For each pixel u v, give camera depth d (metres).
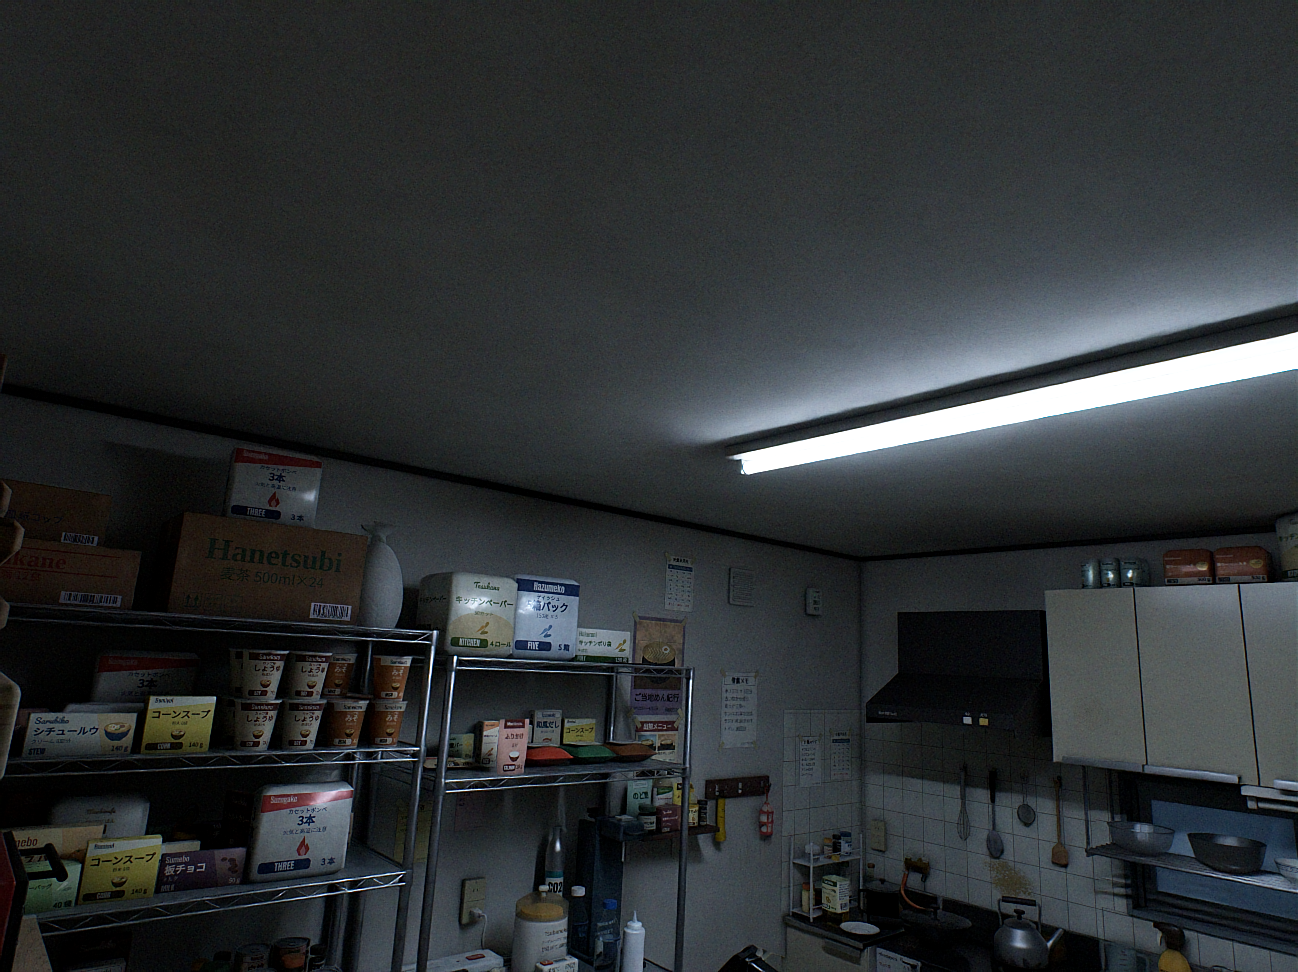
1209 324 1.271
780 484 2.516
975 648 3.140
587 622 2.885
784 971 3.066
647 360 1.540
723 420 1.891
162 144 0.942
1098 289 1.176
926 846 3.492
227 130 0.910
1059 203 0.970
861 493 2.586
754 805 3.311
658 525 3.166
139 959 1.915
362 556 2.018
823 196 0.980
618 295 1.272
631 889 2.861
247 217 1.094
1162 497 2.438
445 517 2.577
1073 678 2.834
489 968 2.286
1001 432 1.877
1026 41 0.727
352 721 1.889
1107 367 1.414
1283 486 2.238
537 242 1.122
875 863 3.659
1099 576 2.957
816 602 3.695
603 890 2.550
